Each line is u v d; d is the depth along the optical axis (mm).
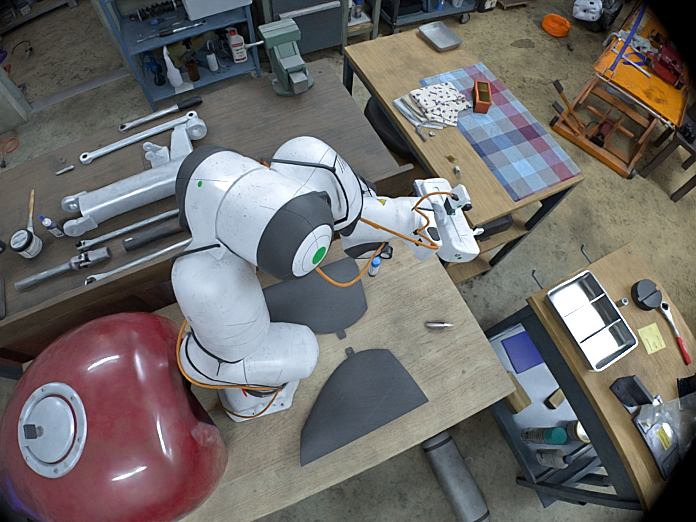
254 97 1259
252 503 832
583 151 2274
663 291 973
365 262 1101
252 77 2584
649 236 1996
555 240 1990
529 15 2968
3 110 2290
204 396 941
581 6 2677
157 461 574
